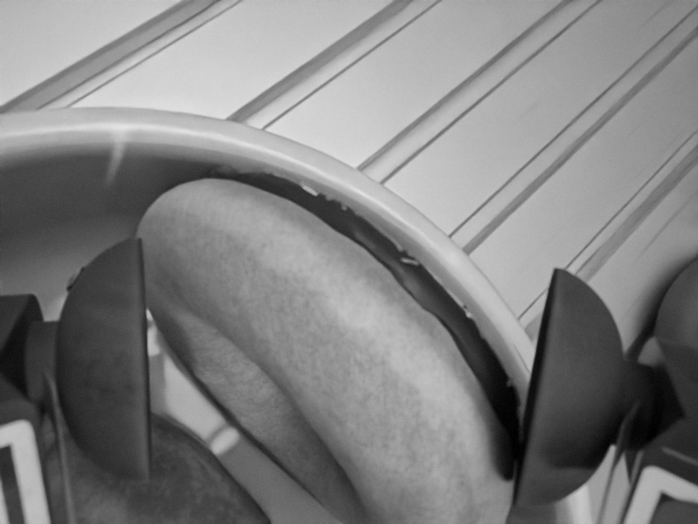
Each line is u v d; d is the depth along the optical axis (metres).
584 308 0.083
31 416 0.063
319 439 0.145
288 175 0.124
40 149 0.110
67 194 0.134
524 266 0.217
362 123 0.208
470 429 0.089
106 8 0.187
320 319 0.085
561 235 0.225
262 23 0.203
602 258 0.231
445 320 0.091
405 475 0.088
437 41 0.223
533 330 0.218
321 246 0.090
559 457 0.078
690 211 0.246
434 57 0.221
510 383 0.095
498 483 0.096
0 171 0.111
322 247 0.089
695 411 0.069
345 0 0.214
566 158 0.233
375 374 0.084
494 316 0.130
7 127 0.107
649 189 0.257
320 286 0.086
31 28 0.180
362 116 0.208
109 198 0.144
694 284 0.209
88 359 0.077
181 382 0.173
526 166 0.227
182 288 0.101
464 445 0.088
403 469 0.087
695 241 0.244
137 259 0.084
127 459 0.080
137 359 0.076
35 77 0.177
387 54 0.215
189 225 0.098
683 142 0.251
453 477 0.089
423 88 0.217
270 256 0.089
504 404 0.094
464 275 0.129
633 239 0.235
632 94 0.249
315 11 0.209
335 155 0.202
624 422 0.079
